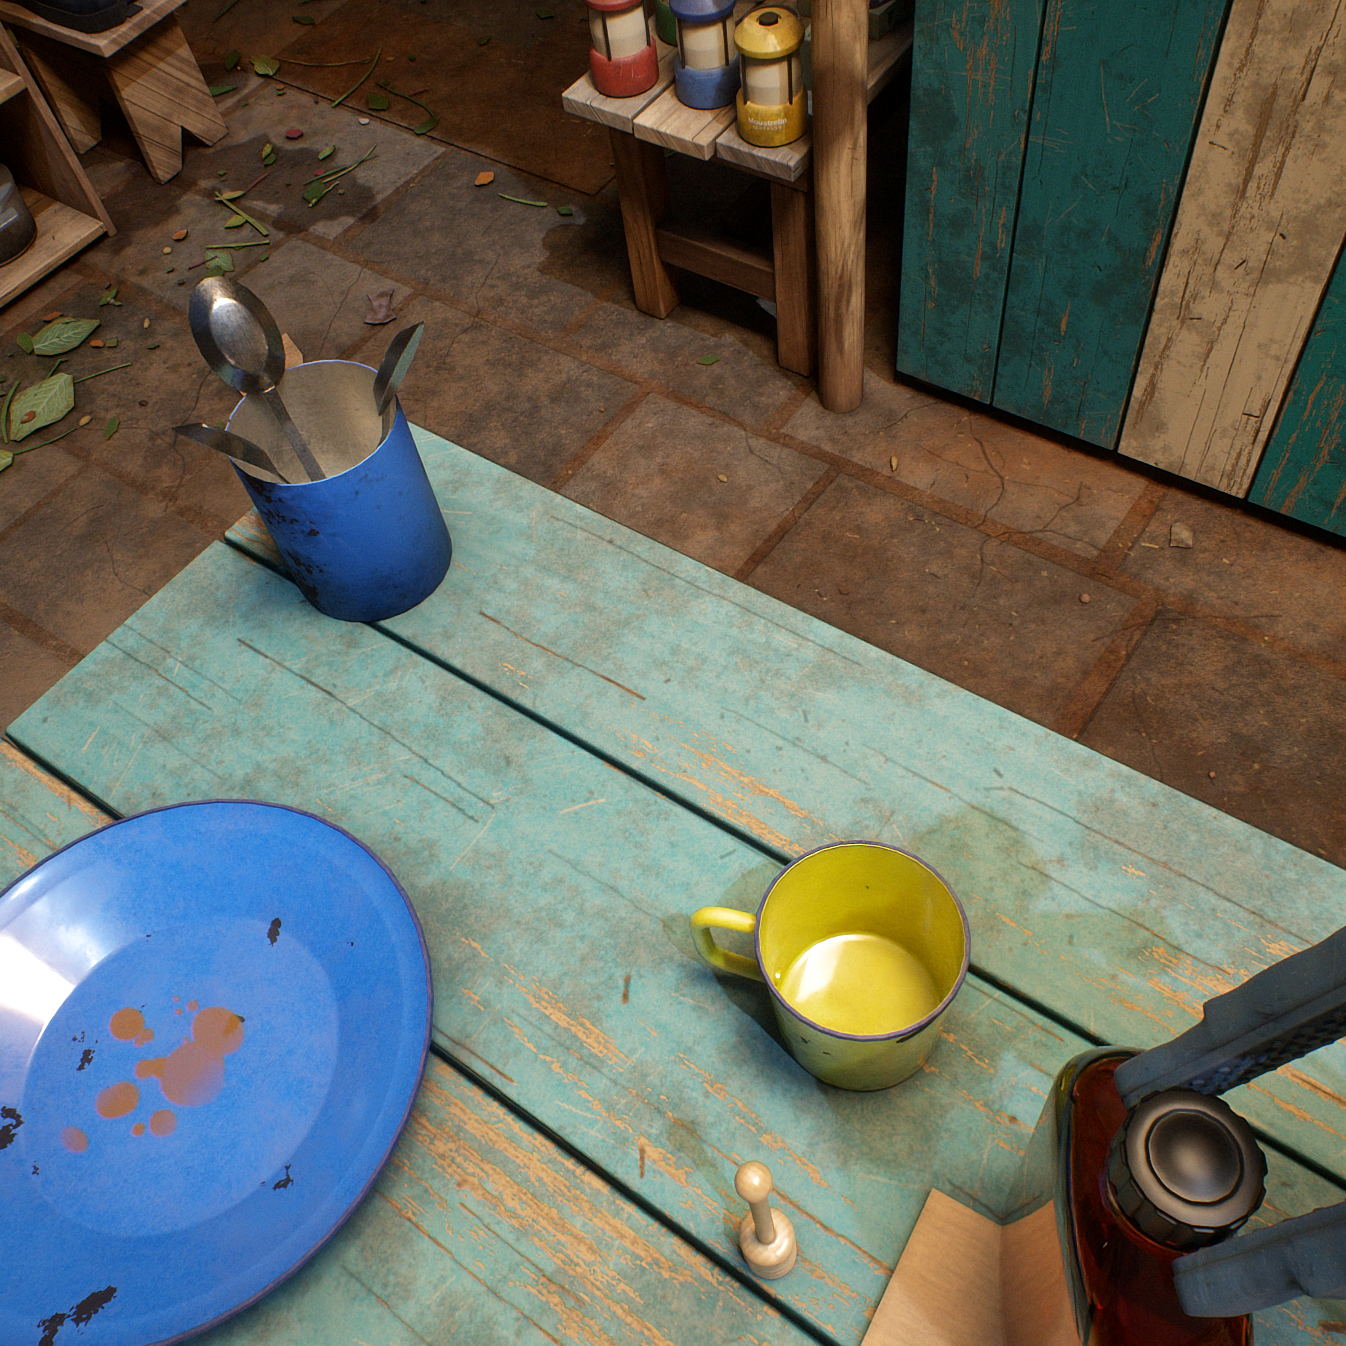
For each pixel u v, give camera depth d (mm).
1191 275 1384
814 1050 497
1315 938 544
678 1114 530
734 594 680
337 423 690
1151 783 593
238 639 697
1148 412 1548
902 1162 510
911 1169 509
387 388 627
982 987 546
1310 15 1144
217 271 2073
